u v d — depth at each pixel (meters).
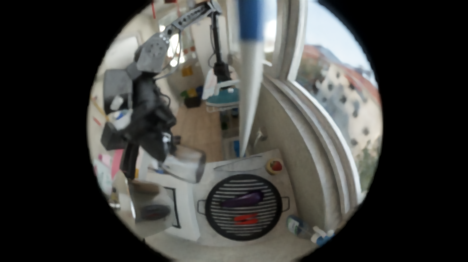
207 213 0.212
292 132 0.290
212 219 0.202
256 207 0.234
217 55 0.371
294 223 0.117
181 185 0.246
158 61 0.085
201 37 0.862
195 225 0.158
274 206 0.223
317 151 0.154
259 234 0.142
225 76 0.486
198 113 1.734
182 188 0.239
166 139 0.112
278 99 0.285
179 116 1.739
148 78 0.091
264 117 0.555
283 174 0.306
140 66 0.055
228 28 0.940
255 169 0.337
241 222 0.189
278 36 0.178
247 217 0.199
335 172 0.089
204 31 0.781
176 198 0.208
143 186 0.113
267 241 0.108
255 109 0.712
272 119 0.448
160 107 0.082
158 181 0.240
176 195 0.216
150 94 0.091
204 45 1.004
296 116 0.231
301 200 0.198
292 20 0.091
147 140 0.064
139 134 0.053
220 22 0.694
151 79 0.101
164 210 0.115
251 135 1.043
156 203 0.108
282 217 0.182
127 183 0.060
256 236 0.135
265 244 0.093
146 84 0.086
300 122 0.216
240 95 0.093
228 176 0.326
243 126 0.141
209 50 1.107
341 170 0.077
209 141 1.317
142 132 0.056
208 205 0.242
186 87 1.938
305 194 0.186
